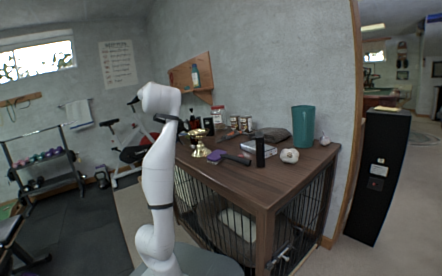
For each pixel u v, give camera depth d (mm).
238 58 1121
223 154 709
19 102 1591
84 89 2069
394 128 609
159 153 451
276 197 446
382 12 2194
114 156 2468
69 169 2107
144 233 451
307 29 692
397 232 801
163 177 447
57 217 1497
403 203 997
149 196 437
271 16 817
